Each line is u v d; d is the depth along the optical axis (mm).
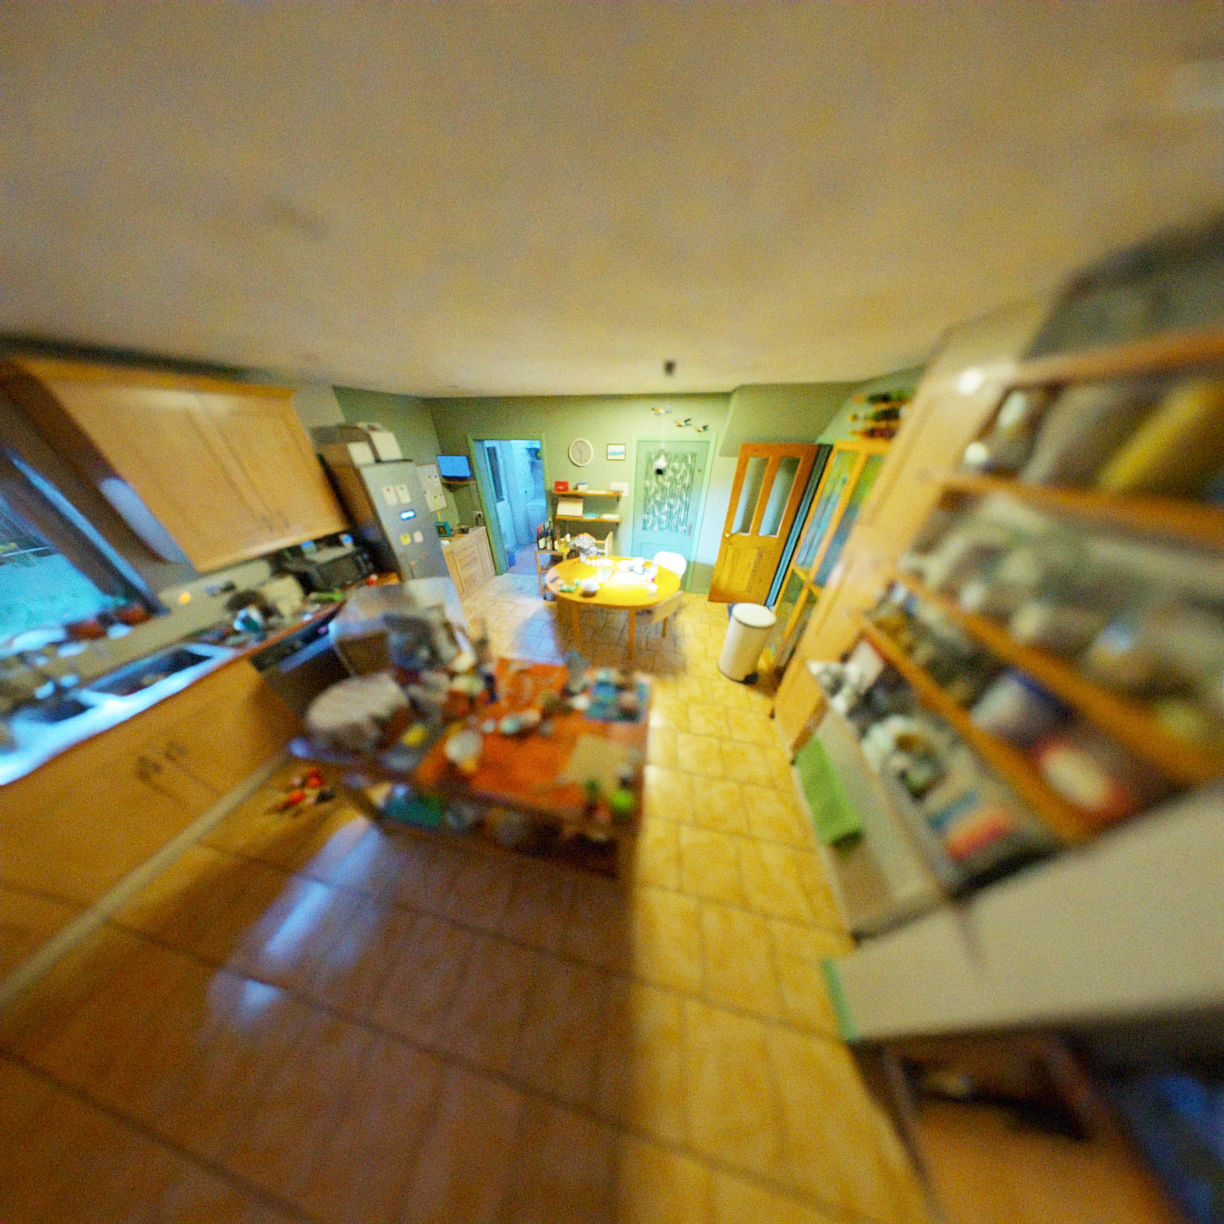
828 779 1366
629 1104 1047
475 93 359
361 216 565
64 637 1409
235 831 1750
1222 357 558
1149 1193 528
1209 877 470
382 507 2523
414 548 2899
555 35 307
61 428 1380
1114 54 323
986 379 878
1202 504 578
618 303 952
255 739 1903
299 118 387
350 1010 1212
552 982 1277
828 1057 1129
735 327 1172
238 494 1888
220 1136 995
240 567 2157
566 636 3424
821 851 1546
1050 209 549
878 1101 1056
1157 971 507
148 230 601
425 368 1929
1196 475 564
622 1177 945
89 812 1343
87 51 317
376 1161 963
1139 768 563
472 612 3875
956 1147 829
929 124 397
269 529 2052
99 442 1403
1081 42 313
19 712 1398
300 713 2141
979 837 782
